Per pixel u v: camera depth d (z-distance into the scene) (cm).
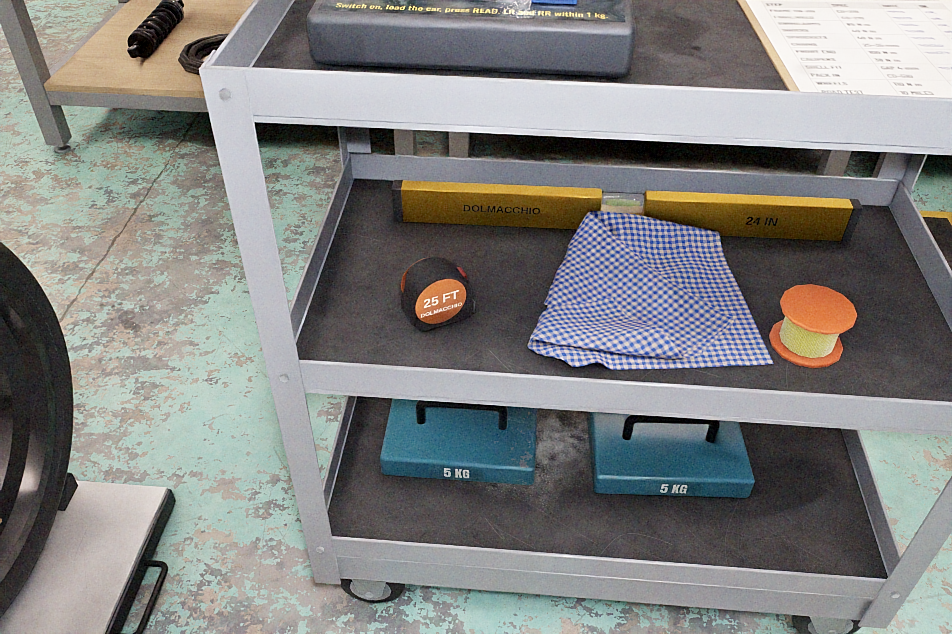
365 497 117.2
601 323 95.3
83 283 183.5
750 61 75.3
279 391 89.0
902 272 104.2
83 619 119.5
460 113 65.7
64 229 198.5
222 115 67.3
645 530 113.4
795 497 117.6
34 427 125.0
